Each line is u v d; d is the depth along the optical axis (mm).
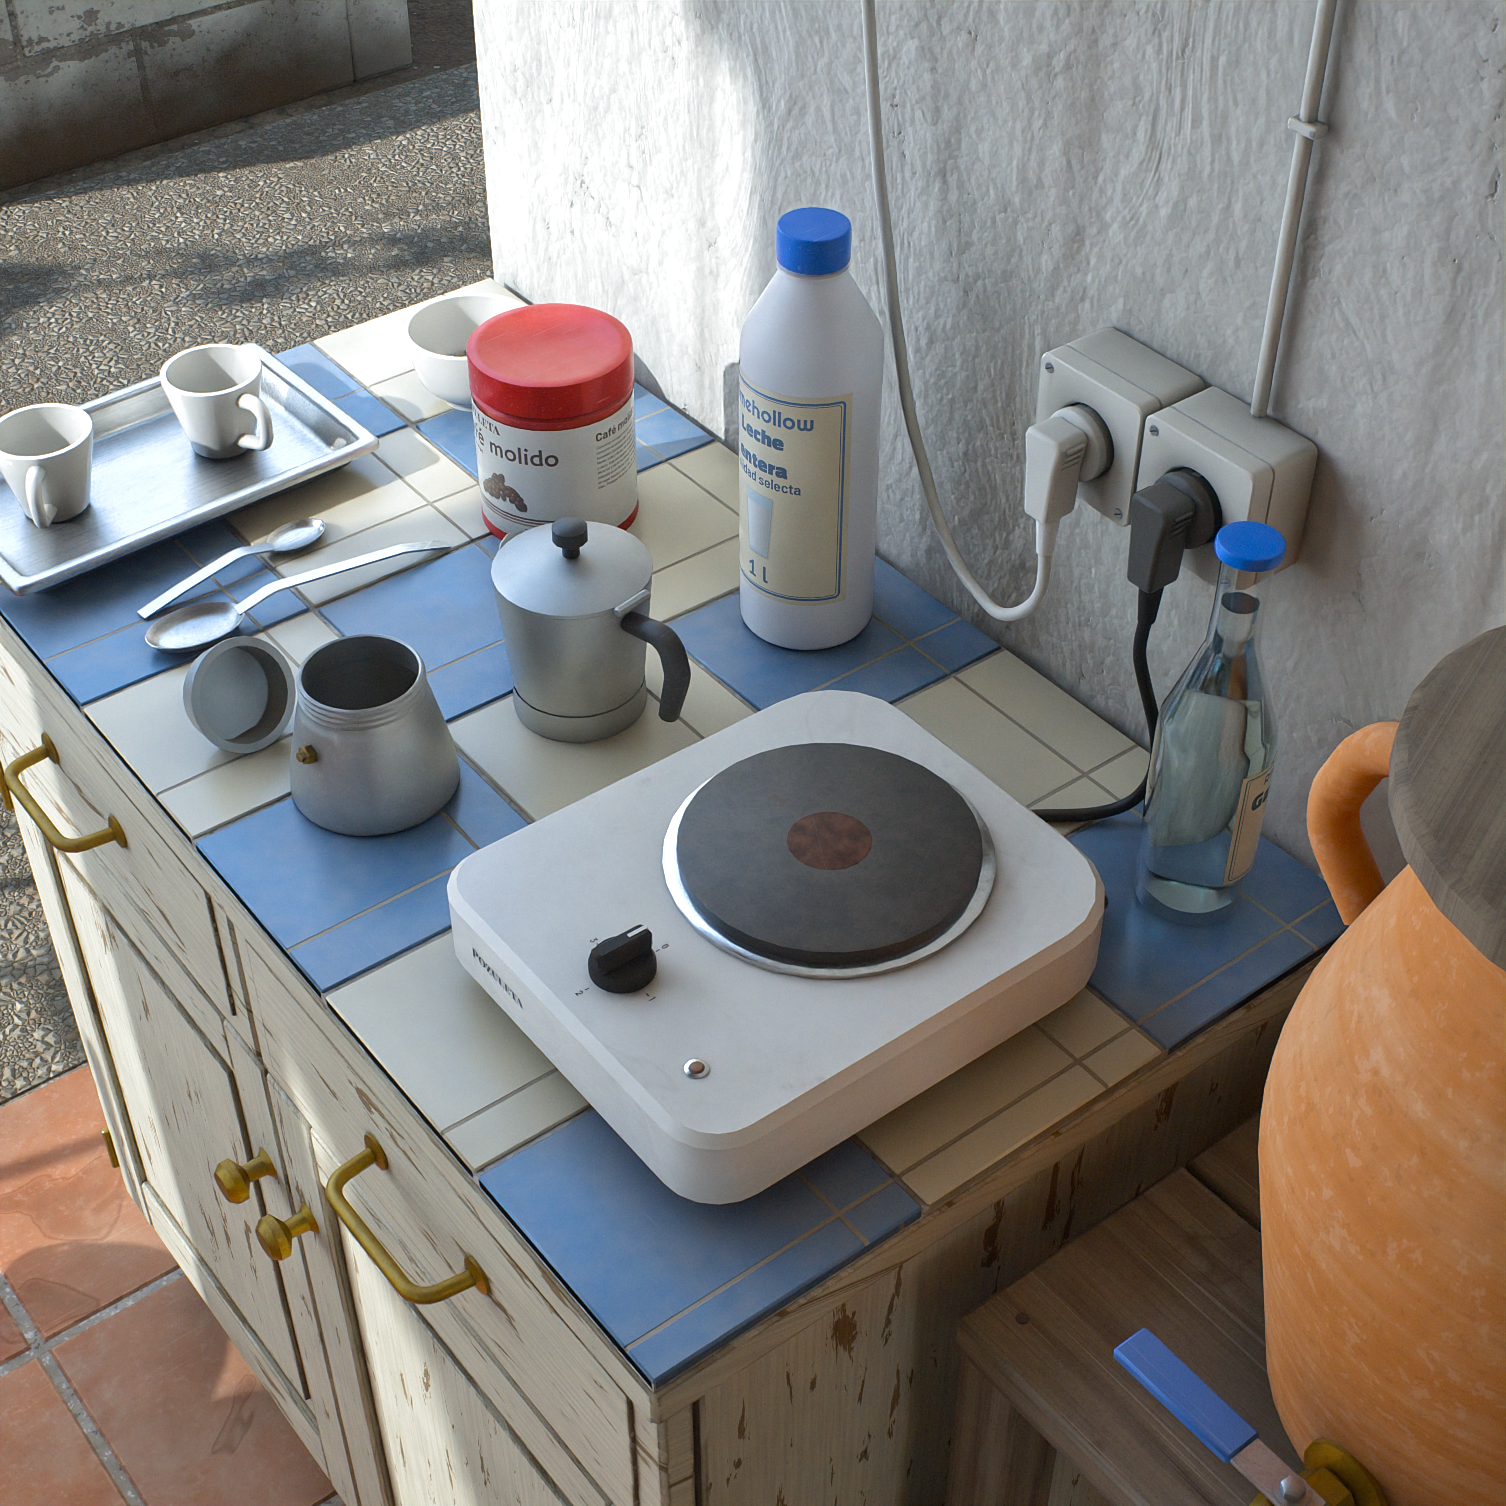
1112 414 1101
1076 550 1245
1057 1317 1034
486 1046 1082
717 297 1439
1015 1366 1014
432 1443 1381
